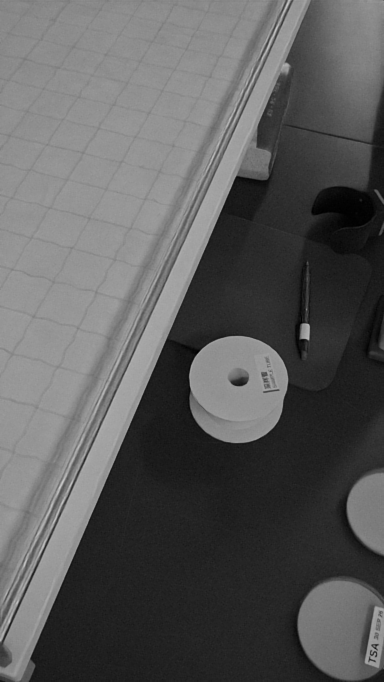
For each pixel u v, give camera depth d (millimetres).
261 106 578
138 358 440
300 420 775
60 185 521
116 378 395
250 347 762
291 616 661
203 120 564
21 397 423
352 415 780
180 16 643
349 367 814
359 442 761
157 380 801
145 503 720
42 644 645
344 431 769
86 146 545
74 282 472
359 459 751
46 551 373
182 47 617
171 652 643
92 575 680
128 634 651
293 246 910
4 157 537
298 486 733
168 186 523
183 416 776
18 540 375
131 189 521
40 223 500
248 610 664
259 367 749
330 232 929
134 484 731
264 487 732
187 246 492
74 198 515
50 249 487
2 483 393
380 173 992
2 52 610
